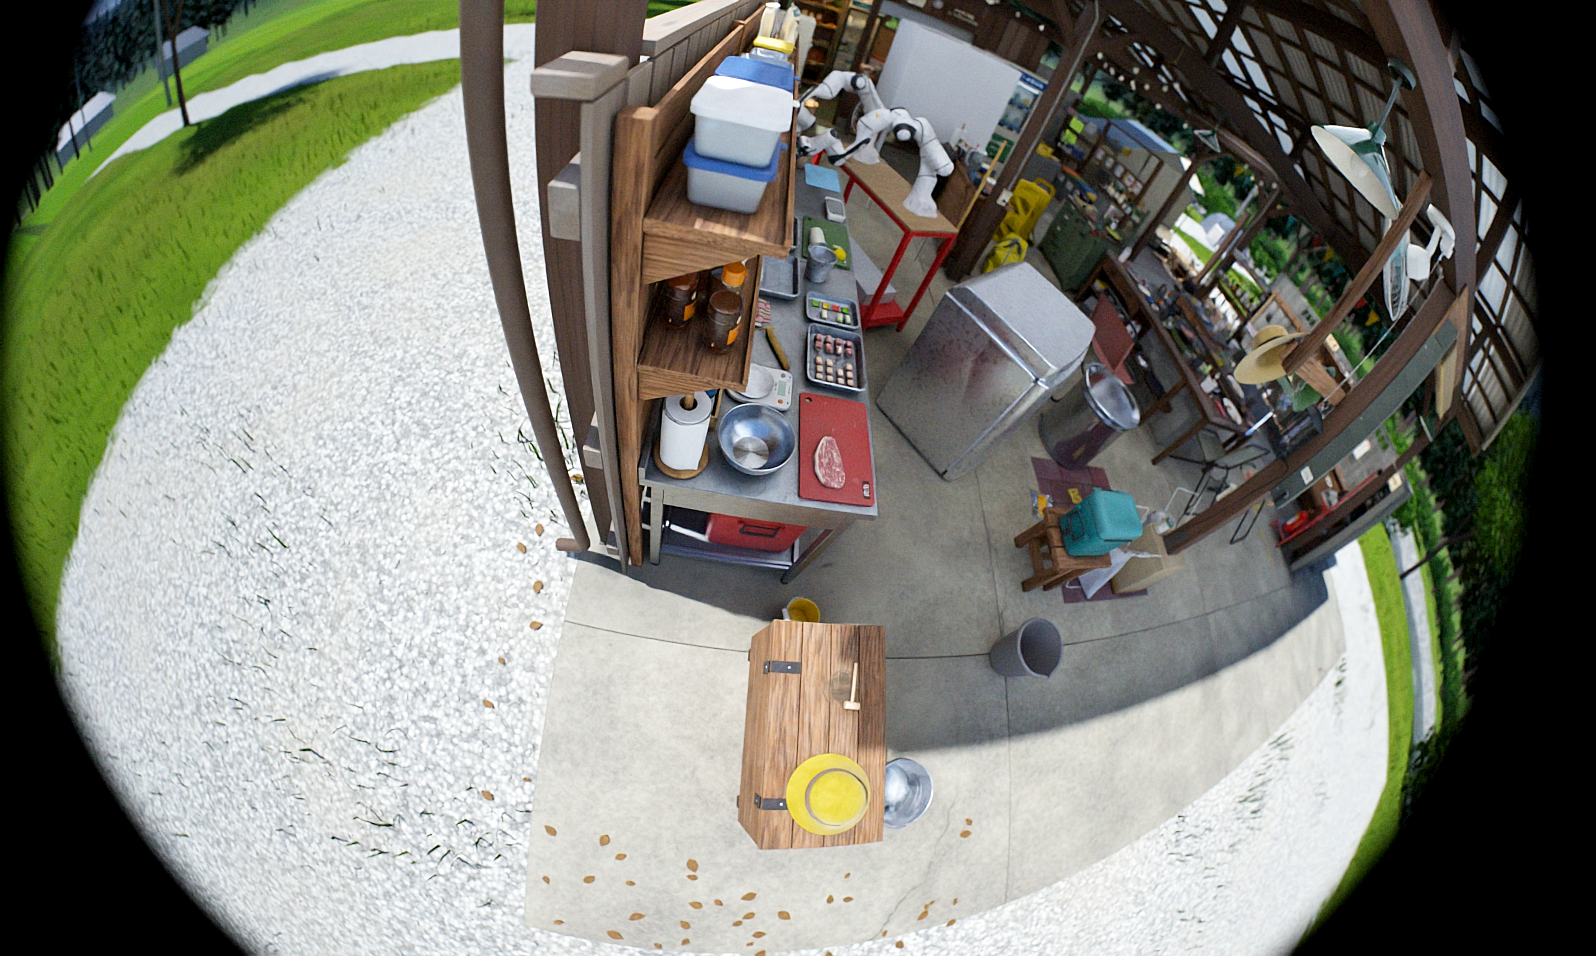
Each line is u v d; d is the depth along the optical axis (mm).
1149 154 5991
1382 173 249
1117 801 1283
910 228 2327
